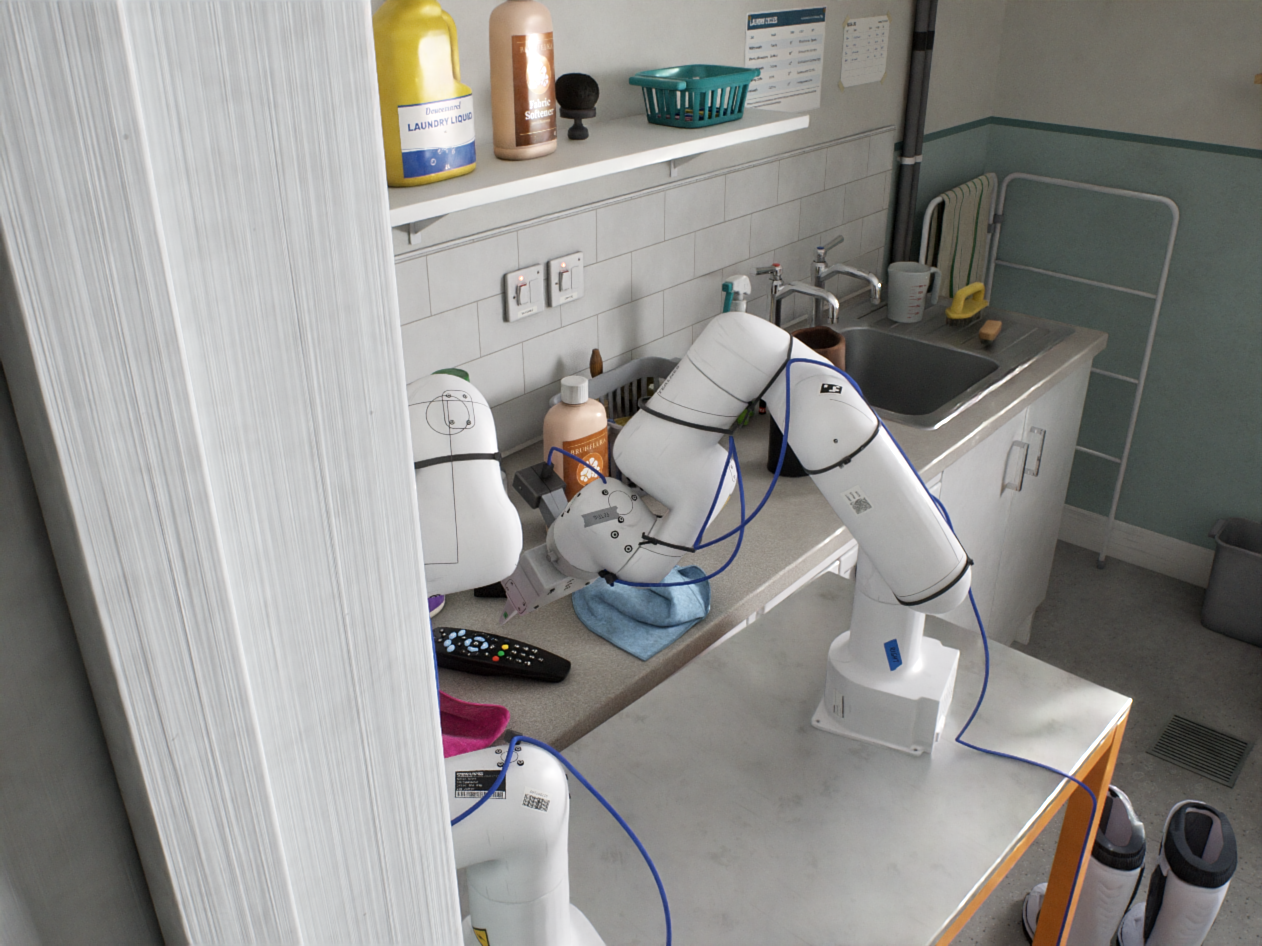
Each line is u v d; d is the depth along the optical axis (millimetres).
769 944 1006
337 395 239
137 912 237
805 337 2096
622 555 1112
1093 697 1324
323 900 282
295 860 270
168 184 195
